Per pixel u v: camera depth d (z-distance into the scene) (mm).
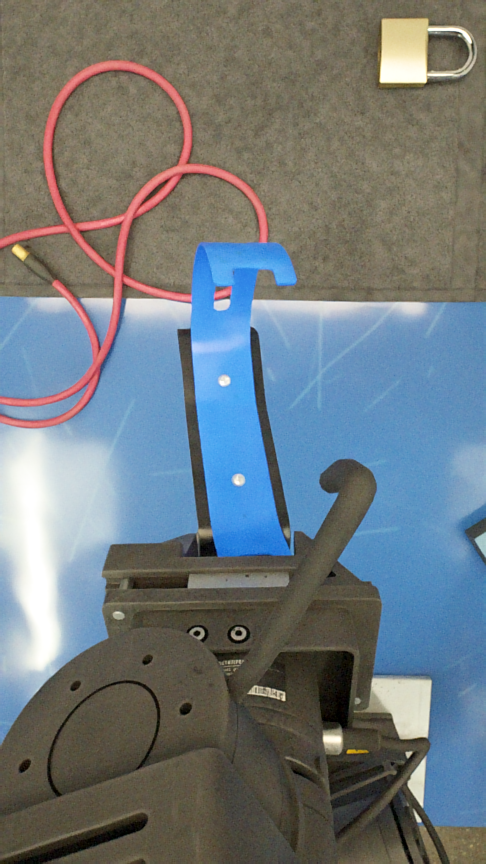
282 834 122
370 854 379
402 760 489
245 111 477
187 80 474
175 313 507
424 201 485
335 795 438
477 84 471
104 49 472
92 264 498
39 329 512
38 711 129
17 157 486
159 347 512
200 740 108
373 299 498
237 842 89
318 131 478
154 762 108
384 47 452
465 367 510
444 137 477
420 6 463
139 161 485
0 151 485
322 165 482
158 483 531
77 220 493
